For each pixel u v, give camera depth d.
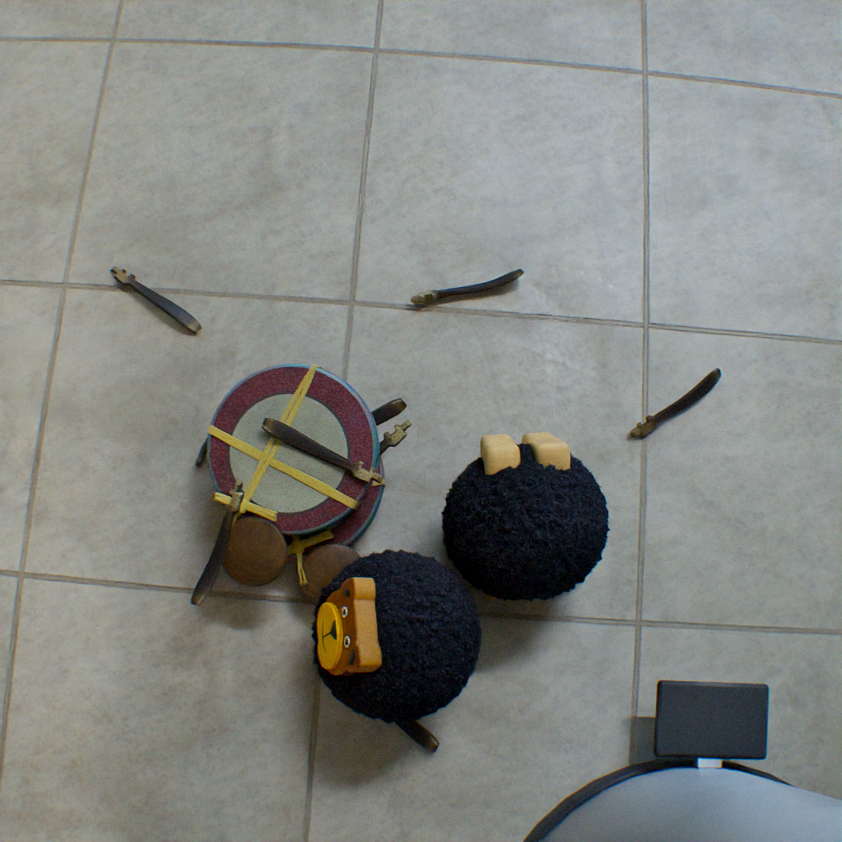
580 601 0.643
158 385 0.672
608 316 0.687
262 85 0.724
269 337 0.680
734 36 0.740
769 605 0.643
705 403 0.674
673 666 0.634
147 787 0.613
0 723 0.619
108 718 0.622
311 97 0.722
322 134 0.715
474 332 0.683
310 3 0.741
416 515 0.654
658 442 0.667
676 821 0.452
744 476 0.663
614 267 0.695
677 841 0.419
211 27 0.735
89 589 0.640
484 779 0.617
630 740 0.623
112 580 0.642
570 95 0.725
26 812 0.607
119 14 0.738
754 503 0.659
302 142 0.714
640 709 0.628
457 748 0.621
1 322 0.681
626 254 0.697
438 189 0.706
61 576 0.642
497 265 0.694
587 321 0.686
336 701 0.627
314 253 0.694
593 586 0.645
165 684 0.627
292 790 0.614
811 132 0.723
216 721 0.623
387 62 0.729
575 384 0.675
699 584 0.646
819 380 0.678
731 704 0.590
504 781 0.617
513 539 0.560
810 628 0.640
